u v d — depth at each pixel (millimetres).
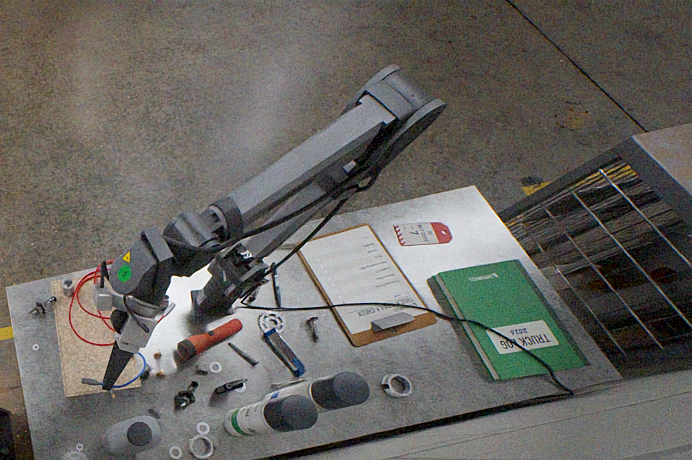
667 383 580
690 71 1981
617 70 2018
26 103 2244
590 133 1888
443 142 1932
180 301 735
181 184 1954
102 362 699
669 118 1887
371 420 634
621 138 1865
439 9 2280
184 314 725
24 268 1842
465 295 685
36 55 2390
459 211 762
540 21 2185
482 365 653
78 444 652
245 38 2310
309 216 465
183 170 1985
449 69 2104
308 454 669
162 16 2438
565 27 2155
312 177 355
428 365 659
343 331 691
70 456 643
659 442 297
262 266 551
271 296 725
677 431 315
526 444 386
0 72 2357
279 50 2252
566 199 894
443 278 699
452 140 1932
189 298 736
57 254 1857
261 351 689
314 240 757
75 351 710
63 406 679
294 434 635
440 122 1978
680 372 667
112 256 1831
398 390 648
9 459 1510
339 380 464
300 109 2077
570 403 592
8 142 2143
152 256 370
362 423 633
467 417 696
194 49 2307
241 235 382
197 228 376
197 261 394
